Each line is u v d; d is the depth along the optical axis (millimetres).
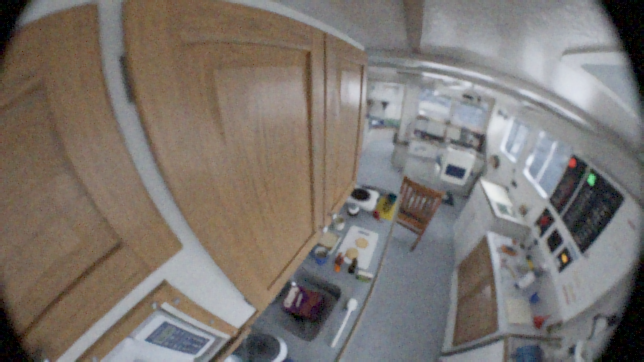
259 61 207
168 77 115
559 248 407
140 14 63
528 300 487
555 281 341
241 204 259
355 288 815
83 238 68
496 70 364
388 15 230
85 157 67
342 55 396
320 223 589
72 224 59
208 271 239
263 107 239
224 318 290
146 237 130
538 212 730
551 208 583
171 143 141
